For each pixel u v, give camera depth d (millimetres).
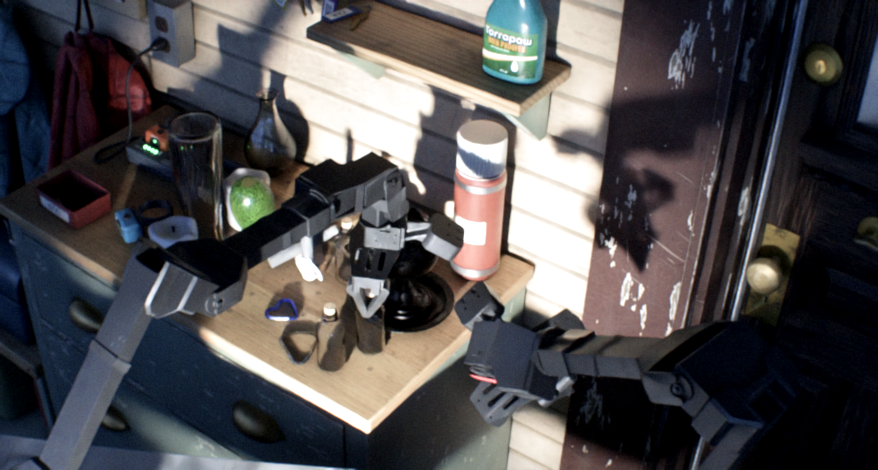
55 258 1759
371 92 1742
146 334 1685
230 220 1746
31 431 2431
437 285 1635
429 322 1564
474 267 1643
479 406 1241
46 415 2146
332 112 1816
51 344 1924
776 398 884
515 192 1659
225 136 1970
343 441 1493
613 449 1740
